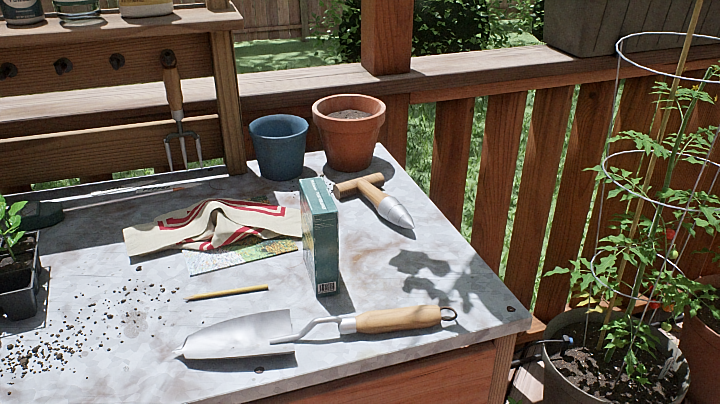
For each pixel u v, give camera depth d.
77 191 1.071
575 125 1.583
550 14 1.418
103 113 1.079
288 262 0.879
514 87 1.378
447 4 5.429
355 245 0.918
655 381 1.454
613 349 1.486
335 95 1.161
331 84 1.203
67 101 1.116
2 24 0.869
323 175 1.118
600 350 1.543
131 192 1.067
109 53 0.985
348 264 0.875
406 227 0.934
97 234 0.946
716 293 1.757
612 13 1.310
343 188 1.031
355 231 0.954
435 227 0.964
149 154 1.095
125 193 1.064
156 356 0.710
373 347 0.724
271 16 7.349
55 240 0.930
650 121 1.584
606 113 1.512
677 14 1.372
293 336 0.726
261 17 7.317
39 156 1.032
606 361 1.505
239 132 1.081
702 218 1.929
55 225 0.969
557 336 1.598
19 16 0.852
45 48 0.950
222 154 1.142
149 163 1.103
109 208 1.017
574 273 1.376
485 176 1.553
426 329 0.752
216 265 0.867
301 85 1.197
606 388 1.437
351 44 5.678
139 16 0.900
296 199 1.045
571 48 1.372
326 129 1.073
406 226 0.932
